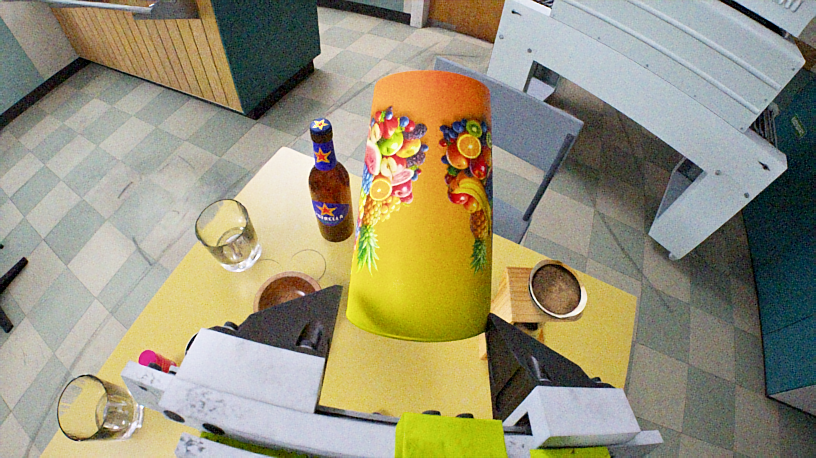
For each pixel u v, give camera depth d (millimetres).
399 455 76
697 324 1270
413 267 154
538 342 151
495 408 137
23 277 1184
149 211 1454
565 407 105
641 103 1155
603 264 1436
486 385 455
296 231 580
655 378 1137
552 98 2131
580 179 1722
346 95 1989
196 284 511
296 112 1884
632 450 106
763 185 928
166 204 1483
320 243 570
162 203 1485
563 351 485
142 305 1196
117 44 1720
